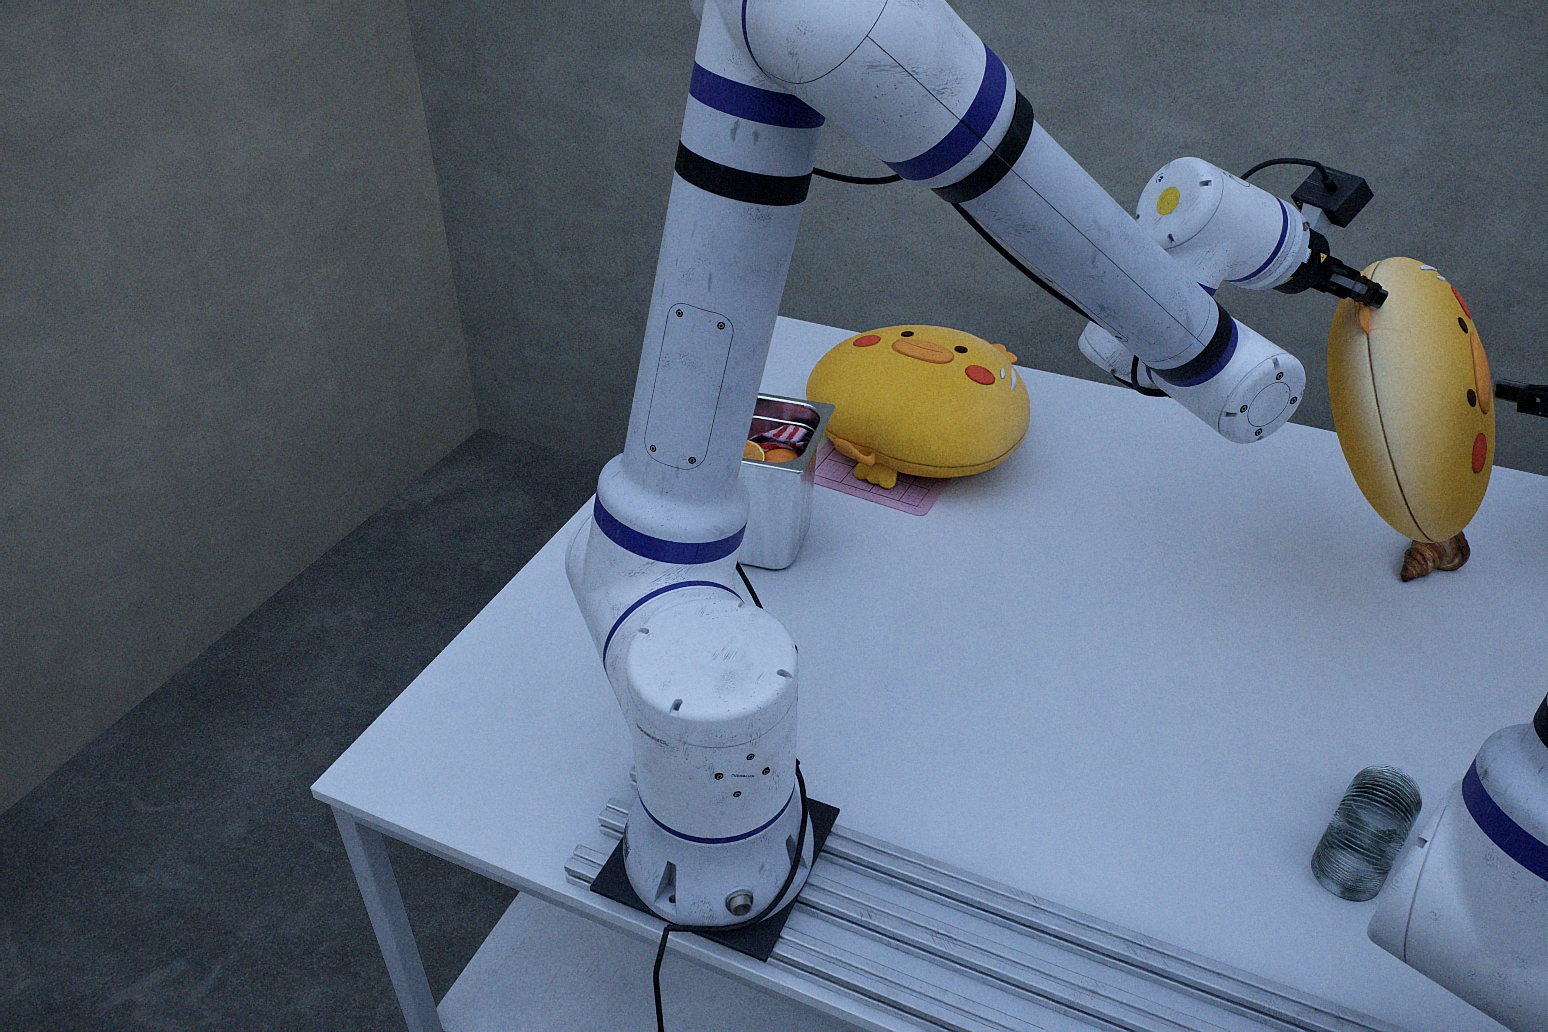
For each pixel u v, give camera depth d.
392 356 2.962
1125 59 2.089
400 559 2.900
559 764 1.344
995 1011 1.069
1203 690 1.445
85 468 2.232
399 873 2.152
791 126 0.926
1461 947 0.876
